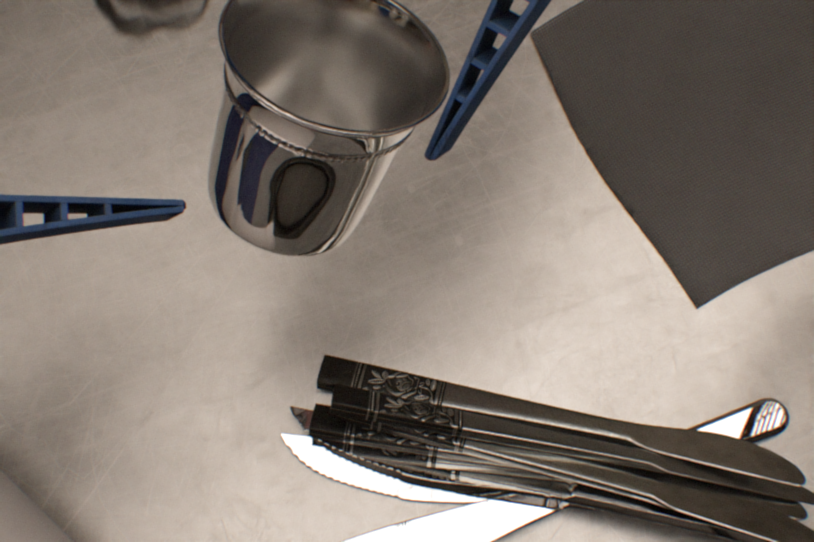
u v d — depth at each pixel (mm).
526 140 654
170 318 625
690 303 631
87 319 624
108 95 657
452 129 440
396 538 583
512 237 639
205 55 664
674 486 583
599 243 639
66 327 623
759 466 593
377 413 576
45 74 660
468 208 643
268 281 631
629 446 611
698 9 675
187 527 597
